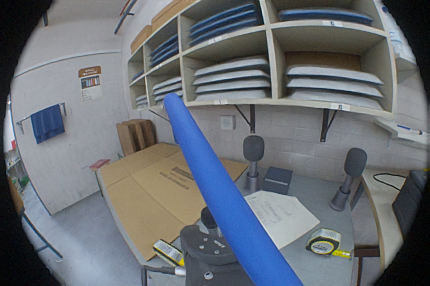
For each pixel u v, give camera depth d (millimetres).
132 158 980
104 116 1685
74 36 814
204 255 79
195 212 463
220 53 551
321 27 206
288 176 516
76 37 855
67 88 1039
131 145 1234
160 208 480
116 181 657
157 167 823
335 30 190
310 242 234
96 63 1347
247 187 569
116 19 1301
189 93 598
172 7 463
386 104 160
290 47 424
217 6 413
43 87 650
